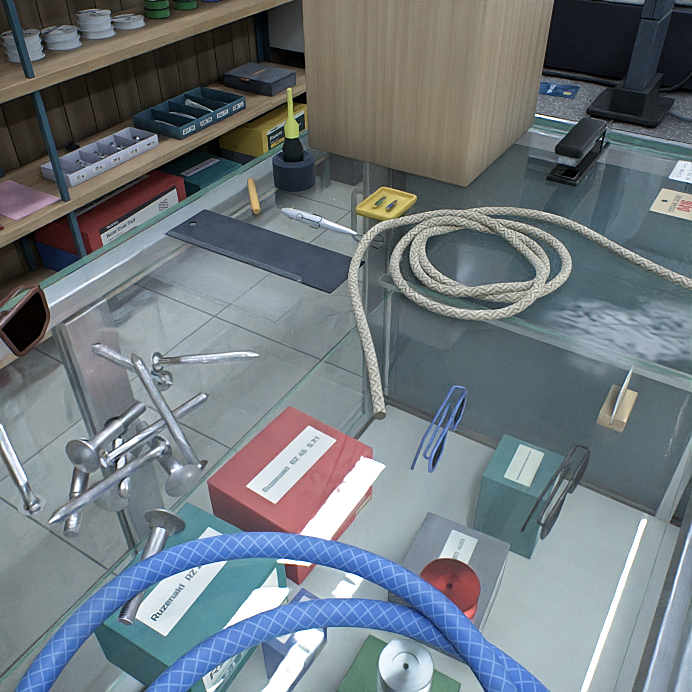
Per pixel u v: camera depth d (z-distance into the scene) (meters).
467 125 0.724
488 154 0.793
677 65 0.990
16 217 1.690
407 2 0.686
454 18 0.670
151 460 0.421
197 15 1.995
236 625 0.352
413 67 0.721
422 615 0.355
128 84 2.163
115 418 0.467
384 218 0.701
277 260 0.648
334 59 0.767
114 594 0.356
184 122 2.121
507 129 0.821
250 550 0.380
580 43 1.043
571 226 0.686
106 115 2.131
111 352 0.446
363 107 0.780
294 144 0.744
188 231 0.692
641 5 0.976
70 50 1.732
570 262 0.630
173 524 0.403
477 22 0.660
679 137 0.874
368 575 0.367
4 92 1.515
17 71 1.604
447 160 0.759
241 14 2.062
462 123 0.725
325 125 0.822
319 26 0.754
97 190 1.822
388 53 0.727
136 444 0.433
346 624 0.358
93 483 0.415
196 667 0.336
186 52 2.324
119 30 1.875
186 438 0.441
